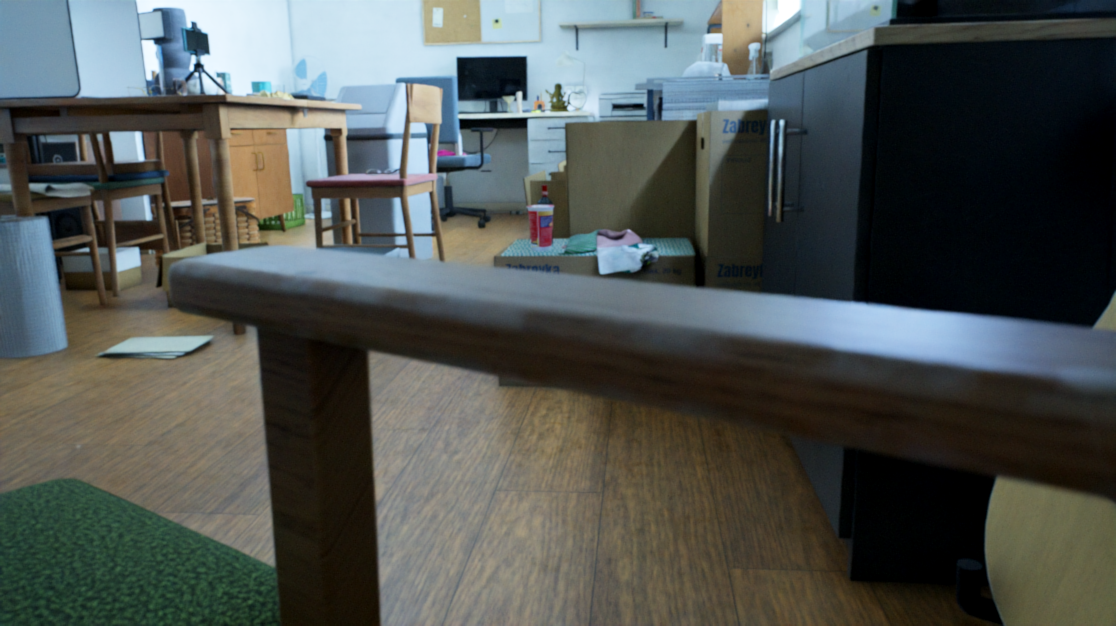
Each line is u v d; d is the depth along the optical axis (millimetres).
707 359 209
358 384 355
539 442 1676
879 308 233
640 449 1628
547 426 1765
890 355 188
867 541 1129
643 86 2650
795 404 197
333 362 342
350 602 370
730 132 1842
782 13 4940
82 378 2194
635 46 6077
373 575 380
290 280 309
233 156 4618
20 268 2380
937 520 1112
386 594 1136
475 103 6283
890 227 1033
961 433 176
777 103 1637
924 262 1039
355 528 366
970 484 1097
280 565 376
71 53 2449
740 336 208
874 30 979
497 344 250
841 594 1112
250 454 1646
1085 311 1033
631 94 5756
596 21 5856
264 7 5869
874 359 188
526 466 1558
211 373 2214
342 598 366
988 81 984
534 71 6187
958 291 1042
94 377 2201
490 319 251
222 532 1324
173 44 3061
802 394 196
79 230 4058
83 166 3293
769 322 220
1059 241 1017
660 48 6063
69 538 544
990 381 173
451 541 1279
